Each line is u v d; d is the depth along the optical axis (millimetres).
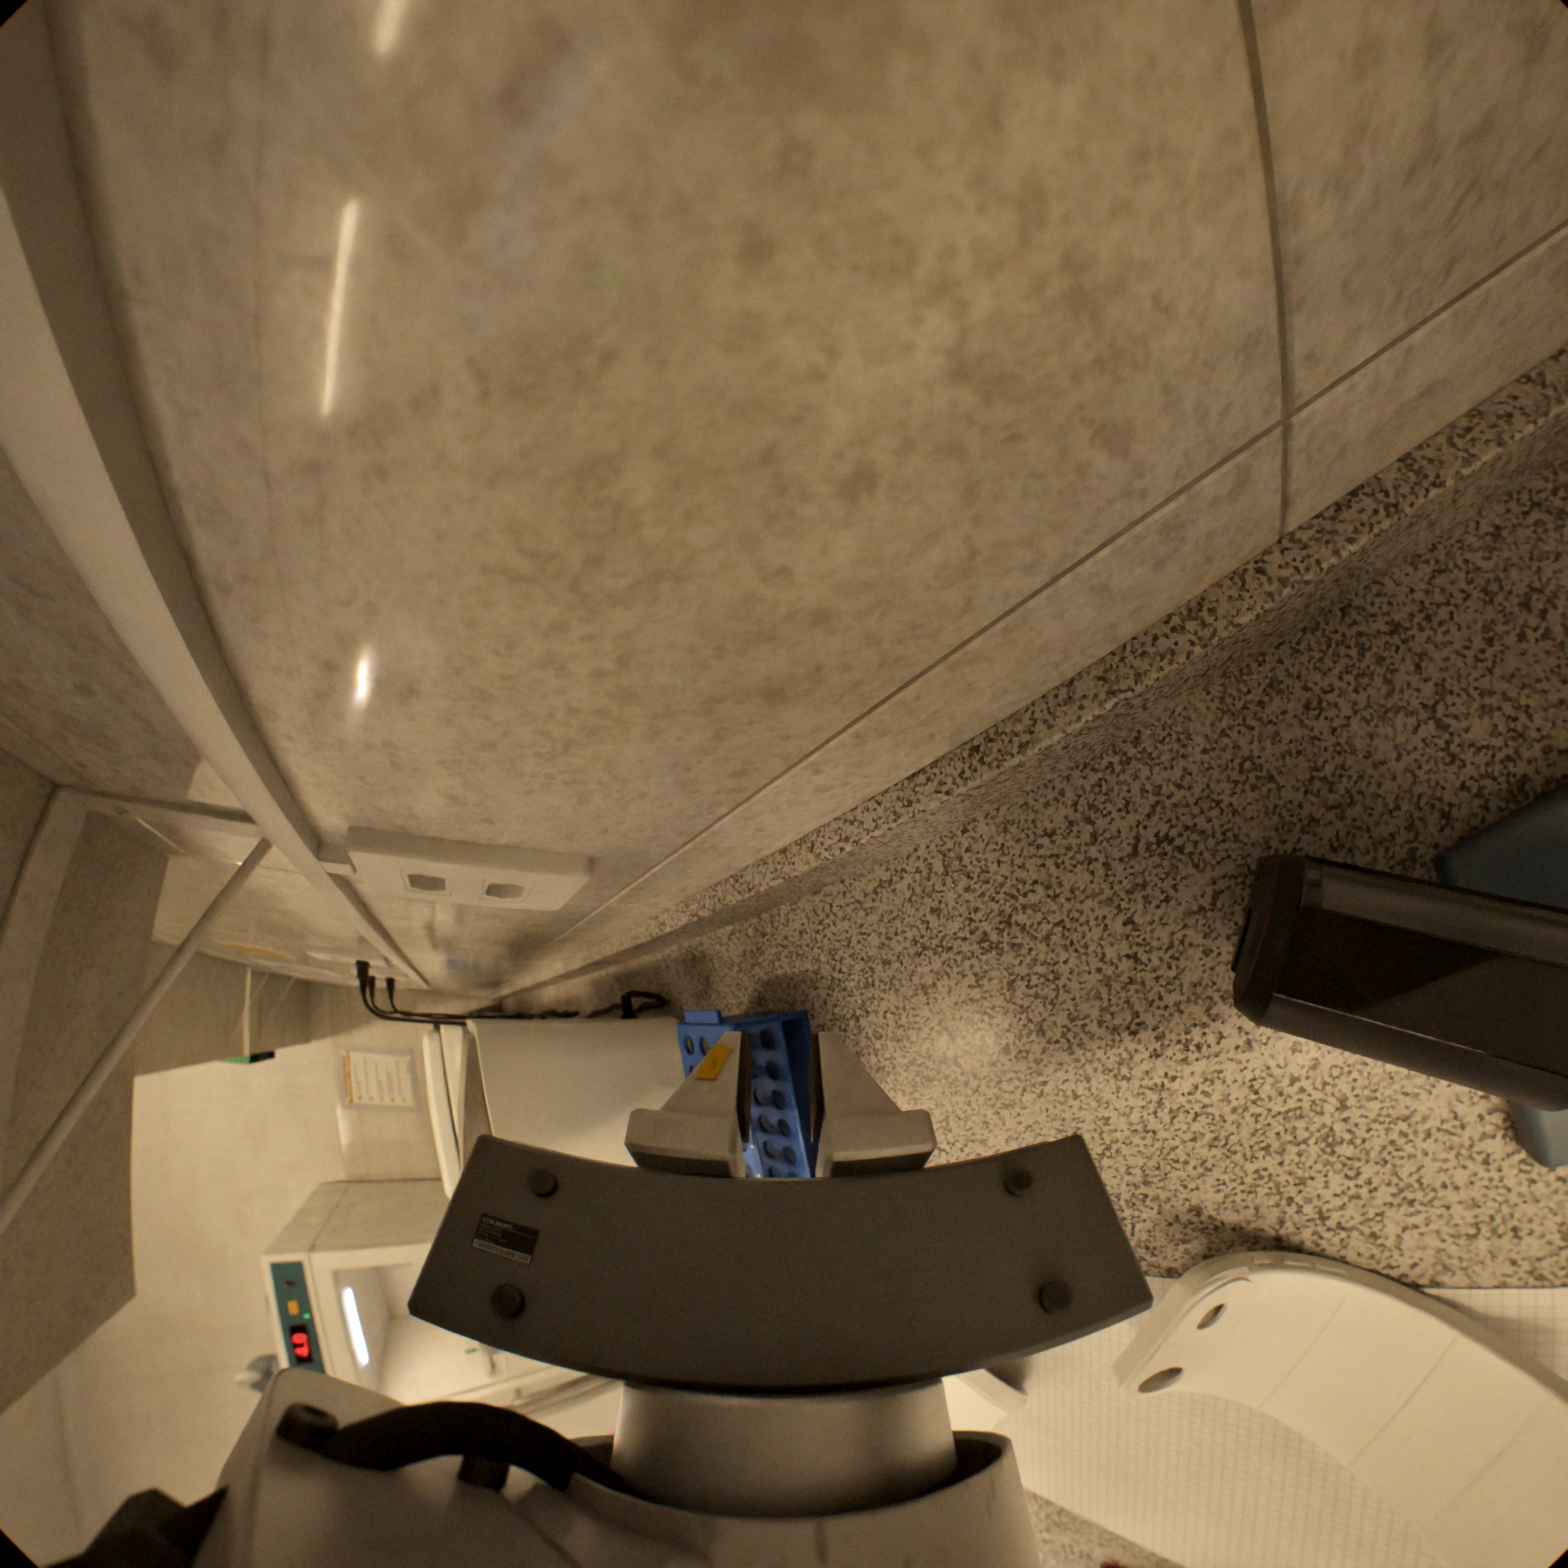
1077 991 166
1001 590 106
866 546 89
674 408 55
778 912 322
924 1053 217
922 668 132
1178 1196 99
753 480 71
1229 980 115
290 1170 681
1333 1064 73
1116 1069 141
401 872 173
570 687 110
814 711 143
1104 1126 136
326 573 55
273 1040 699
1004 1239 52
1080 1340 94
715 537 81
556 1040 300
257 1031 620
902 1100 220
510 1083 256
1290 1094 82
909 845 238
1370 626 80
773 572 92
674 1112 86
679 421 58
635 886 282
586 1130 272
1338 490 63
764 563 89
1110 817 169
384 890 189
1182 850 142
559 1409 476
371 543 55
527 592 80
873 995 250
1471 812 50
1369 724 82
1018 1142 164
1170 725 151
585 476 62
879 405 60
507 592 79
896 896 251
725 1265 51
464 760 125
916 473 73
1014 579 102
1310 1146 68
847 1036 259
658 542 79
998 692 151
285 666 67
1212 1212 85
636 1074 322
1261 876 85
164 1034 287
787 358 51
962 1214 59
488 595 77
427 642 82
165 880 138
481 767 131
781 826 228
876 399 59
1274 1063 91
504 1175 60
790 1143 244
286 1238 403
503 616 84
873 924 260
